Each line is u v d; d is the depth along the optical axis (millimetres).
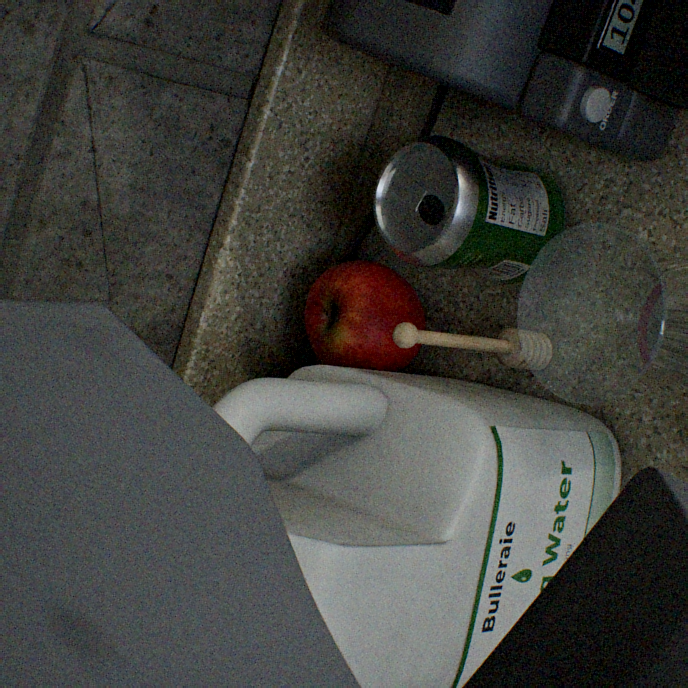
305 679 73
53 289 700
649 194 639
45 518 78
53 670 66
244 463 94
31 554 74
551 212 657
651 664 122
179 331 769
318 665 75
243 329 773
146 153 709
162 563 78
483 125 722
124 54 683
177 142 721
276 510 89
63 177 680
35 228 680
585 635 137
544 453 584
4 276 682
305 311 732
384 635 524
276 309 785
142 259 733
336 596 504
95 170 691
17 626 67
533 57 581
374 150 783
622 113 589
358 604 509
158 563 78
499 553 567
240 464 94
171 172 725
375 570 513
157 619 73
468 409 570
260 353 789
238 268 754
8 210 664
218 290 750
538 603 151
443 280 734
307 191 769
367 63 764
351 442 599
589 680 132
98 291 720
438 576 541
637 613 129
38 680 64
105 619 71
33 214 678
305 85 739
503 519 565
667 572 127
